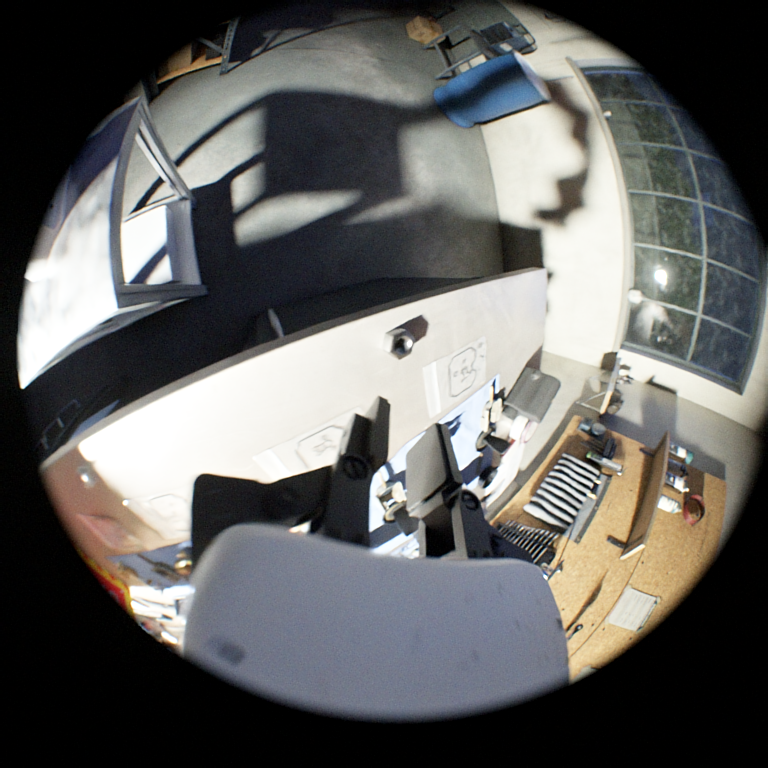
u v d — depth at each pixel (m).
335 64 0.516
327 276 1.027
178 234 0.490
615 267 1.017
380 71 0.663
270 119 0.566
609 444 0.719
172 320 0.657
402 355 0.243
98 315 0.122
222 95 0.331
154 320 0.600
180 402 0.137
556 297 1.512
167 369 0.680
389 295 0.527
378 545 0.372
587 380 1.270
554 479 0.686
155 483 0.120
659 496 0.312
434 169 1.152
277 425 0.198
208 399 0.153
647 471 0.511
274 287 0.900
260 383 0.180
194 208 0.562
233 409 0.169
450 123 1.079
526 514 0.620
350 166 0.891
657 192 0.529
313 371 0.207
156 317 0.603
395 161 1.003
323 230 0.943
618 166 0.620
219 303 0.774
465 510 0.066
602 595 0.193
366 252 1.100
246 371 0.170
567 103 0.570
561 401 1.170
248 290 0.836
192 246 0.548
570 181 0.986
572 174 0.942
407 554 0.474
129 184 0.283
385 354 0.249
